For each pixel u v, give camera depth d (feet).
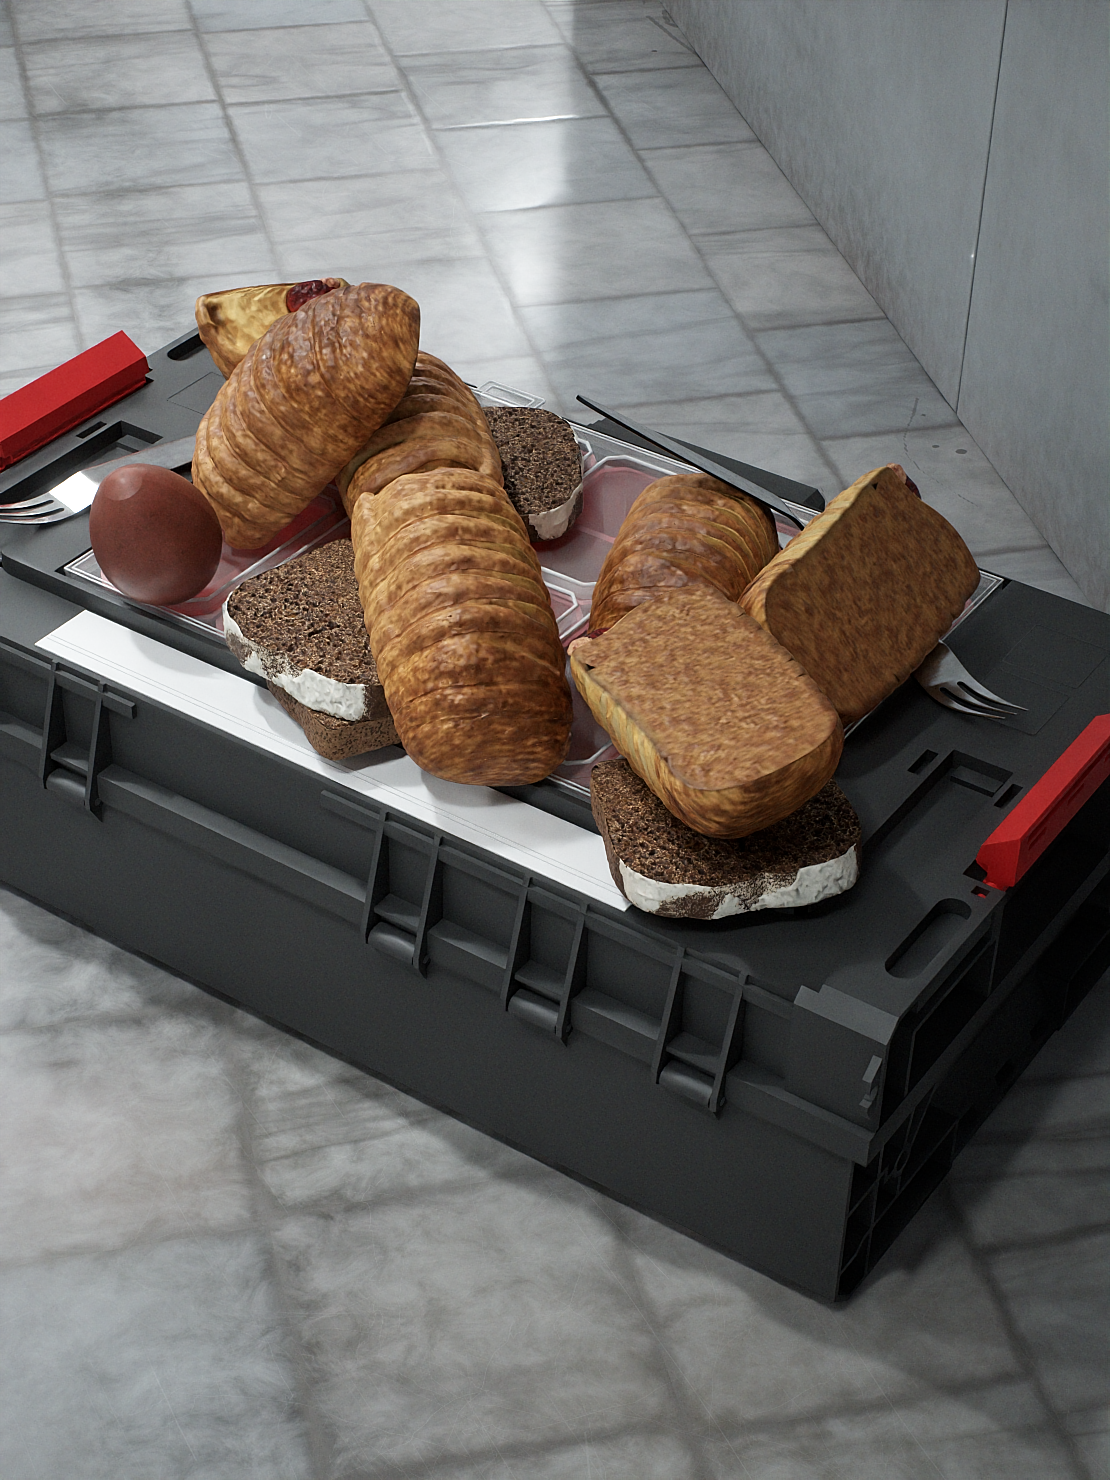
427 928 3.848
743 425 5.774
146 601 4.103
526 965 3.799
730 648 3.679
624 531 4.096
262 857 3.987
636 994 3.716
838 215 6.403
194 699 4.027
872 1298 3.824
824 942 3.622
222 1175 3.988
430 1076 4.044
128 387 4.691
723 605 3.761
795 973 3.571
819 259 6.408
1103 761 3.830
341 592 4.008
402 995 3.984
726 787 3.447
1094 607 5.230
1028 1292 3.838
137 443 4.603
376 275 6.293
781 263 6.386
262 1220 3.918
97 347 4.664
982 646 4.129
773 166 6.816
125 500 3.990
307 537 4.506
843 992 3.493
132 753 4.110
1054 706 4.008
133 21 7.488
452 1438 3.611
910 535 4.012
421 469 4.148
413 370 4.088
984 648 4.125
